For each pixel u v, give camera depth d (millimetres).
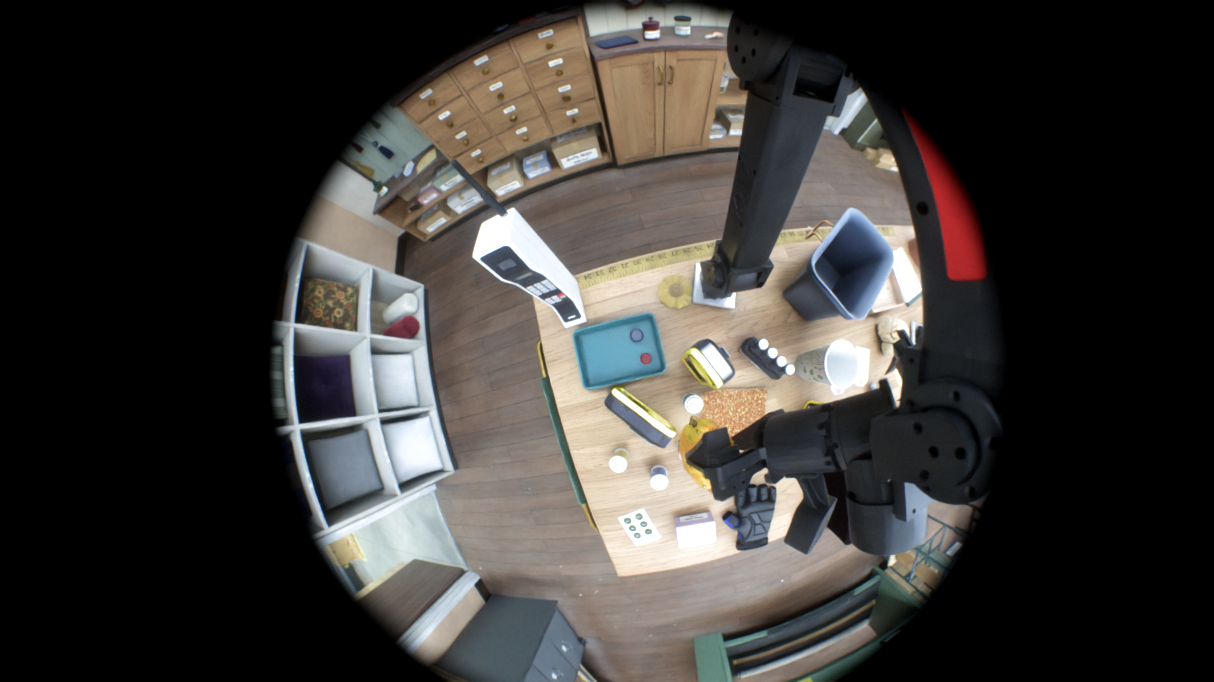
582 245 1366
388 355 1121
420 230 1292
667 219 1340
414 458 1063
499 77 501
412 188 1038
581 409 431
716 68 624
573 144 1097
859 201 1256
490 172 1170
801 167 132
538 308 441
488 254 191
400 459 977
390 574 1189
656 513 419
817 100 74
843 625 1013
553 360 436
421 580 1108
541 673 729
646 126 1003
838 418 131
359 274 857
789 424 166
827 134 1277
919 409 66
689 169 1341
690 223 1331
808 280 312
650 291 429
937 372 59
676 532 415
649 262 430
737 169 168
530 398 1362
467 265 1418
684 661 1242
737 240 226
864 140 1116
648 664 1260
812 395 406
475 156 881
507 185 1242
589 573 1316
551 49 451
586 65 578
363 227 992
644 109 878
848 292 331
